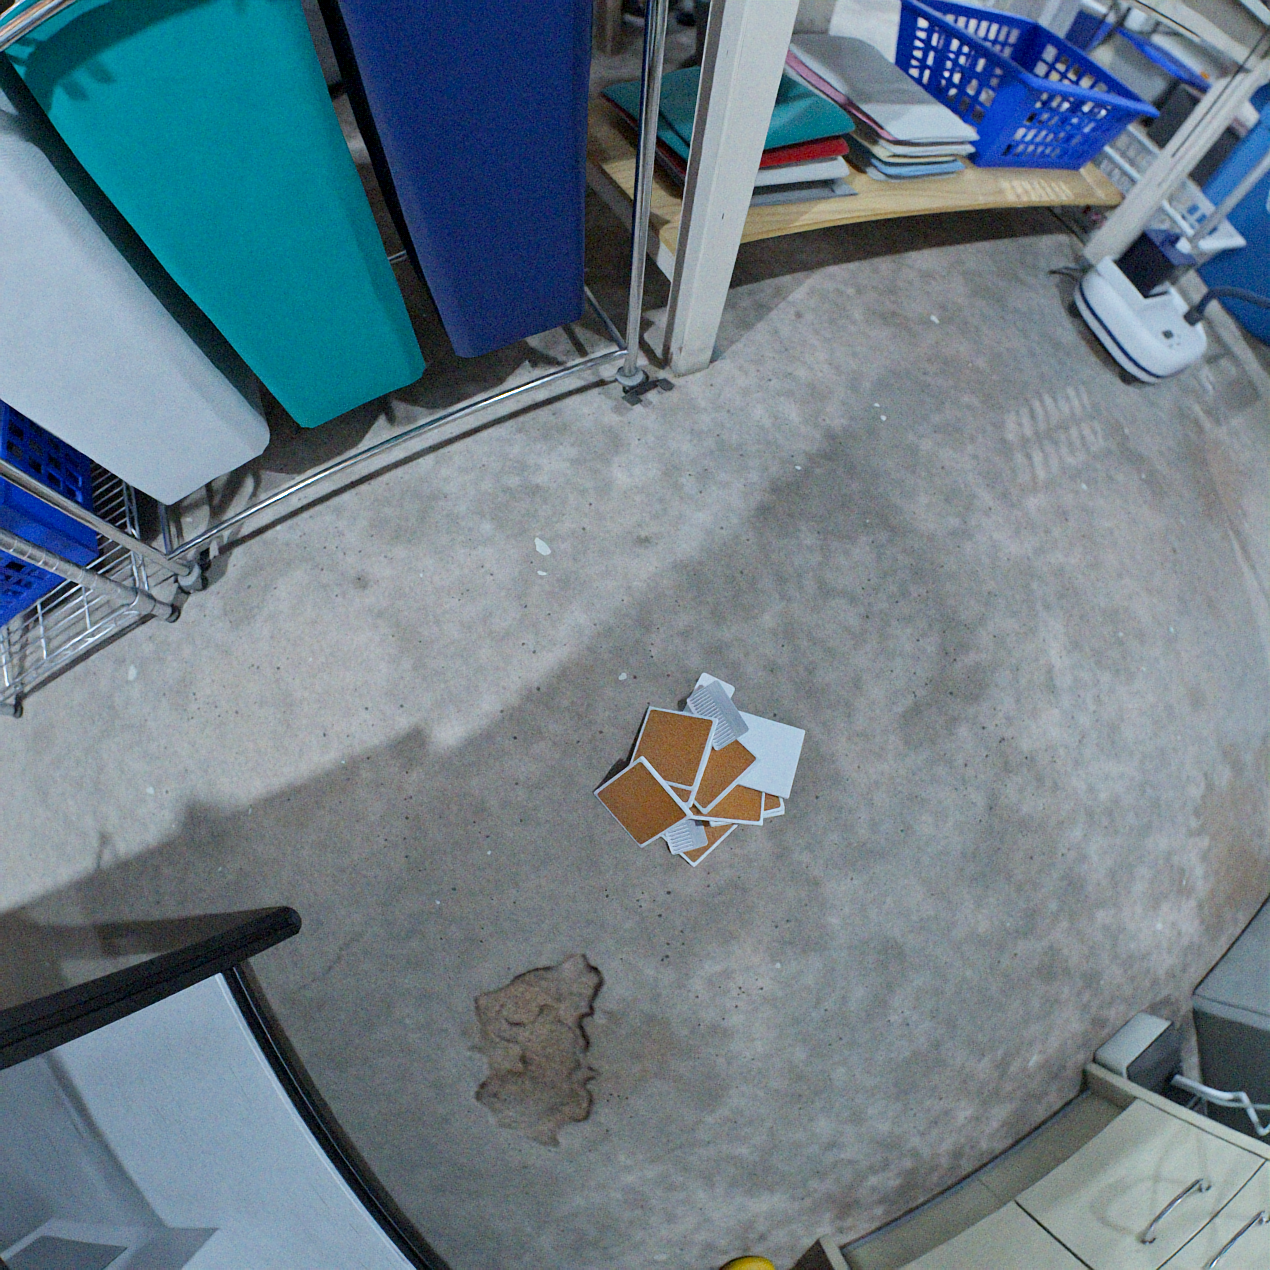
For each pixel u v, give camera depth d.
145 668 0.805
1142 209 0.828
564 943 0.744
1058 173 0.858
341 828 0.767
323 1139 0.485
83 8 0.131
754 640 0.844
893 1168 0.660
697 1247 0.625
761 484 0.900
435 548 0.861
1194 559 0.912
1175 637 0.871
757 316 0.978
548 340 0.951
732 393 0.936
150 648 0.813
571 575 0.858
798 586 0.864
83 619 0.818
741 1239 0.629
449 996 0.720
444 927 0.743
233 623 0.827
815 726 0.819
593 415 0.918
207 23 0.203
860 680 0.836
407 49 0.305
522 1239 0.623
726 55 0.396
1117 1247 0.316
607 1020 0.720
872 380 0.956
